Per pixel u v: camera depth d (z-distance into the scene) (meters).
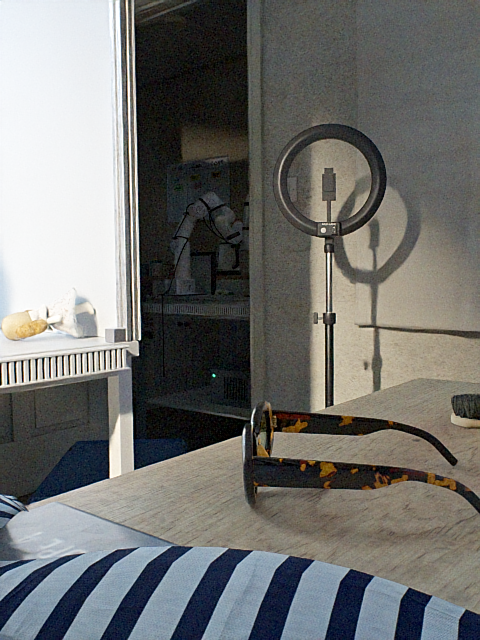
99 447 2.161
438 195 1.876
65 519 0.387
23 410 2.580
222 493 0.432
